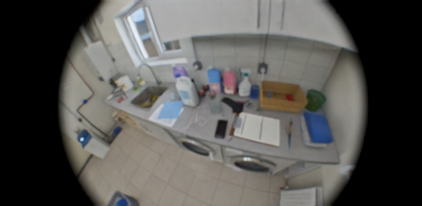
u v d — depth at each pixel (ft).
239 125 2.271
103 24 2.927
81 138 3.882
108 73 4.710
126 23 3.154
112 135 6.039
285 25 1.055
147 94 4.520
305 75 2.260
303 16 0.867
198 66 3.138
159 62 3.928
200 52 2.938
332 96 1.789
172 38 1.766
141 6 2.508
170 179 4.018
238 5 1.088
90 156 4.897
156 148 5.250
